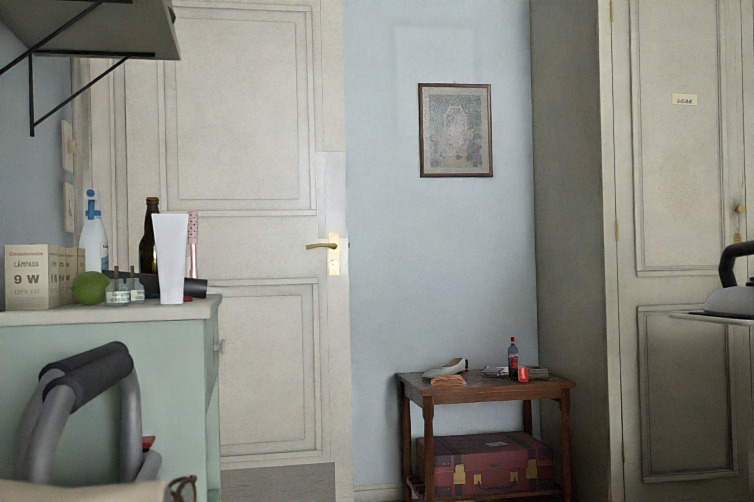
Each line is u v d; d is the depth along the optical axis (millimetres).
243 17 2846
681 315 1327
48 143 1687
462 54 3152
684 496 2618
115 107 2798
